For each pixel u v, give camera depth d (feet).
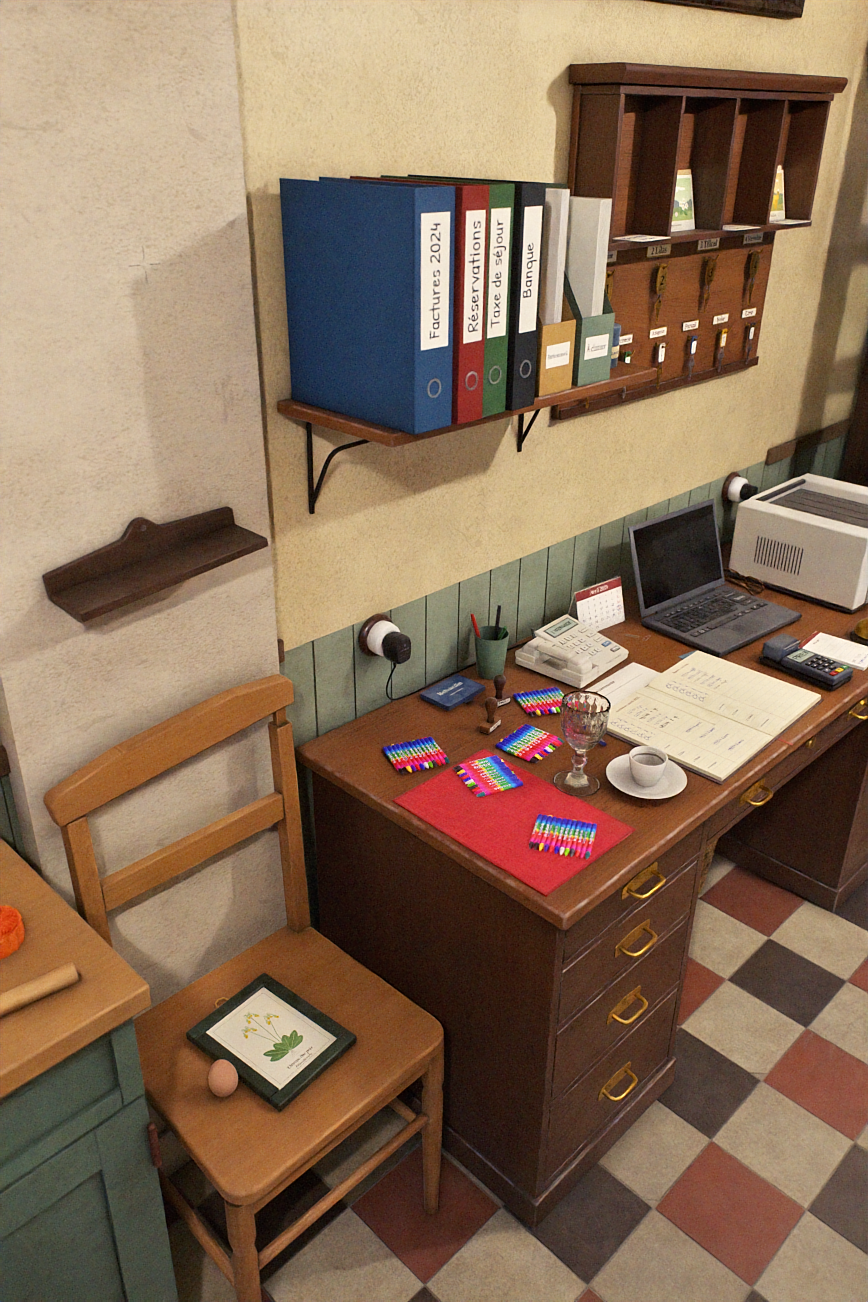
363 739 6.273
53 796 4.683
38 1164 3.984
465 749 6.187
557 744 6.216
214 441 4.871
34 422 4.221
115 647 4.859
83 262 4.149
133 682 4.999
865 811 8.352
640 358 7.355
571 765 6.048
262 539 4.885
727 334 8.097
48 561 4.468
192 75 4.220
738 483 8.957
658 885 5.545
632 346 7.236
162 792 5.363
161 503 4.776
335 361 4.933
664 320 7.411
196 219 4.436
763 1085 7.051
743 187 7.471
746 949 8.203
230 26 4.268
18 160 3.855
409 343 4.538
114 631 4.825
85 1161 4.138
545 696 6.732
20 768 4.716
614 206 6.151
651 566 7.753
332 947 6.047
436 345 4.612
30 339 4.099
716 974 7.957
